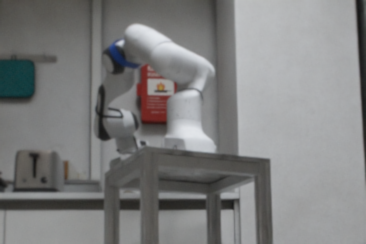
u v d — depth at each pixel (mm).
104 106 2536
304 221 2484
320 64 2598
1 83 2984
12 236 2330
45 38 3079
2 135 2976
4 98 3004
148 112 3039
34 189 2448
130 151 2733
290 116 2543
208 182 2278
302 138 2536
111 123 2615
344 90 2597
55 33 3091
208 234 2285
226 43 2834
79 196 2370
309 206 2497
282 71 2568
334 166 2539
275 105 2540
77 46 3098
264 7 2599
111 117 2590
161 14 3190
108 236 2085
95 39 3091
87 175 3008
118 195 2122
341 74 2606
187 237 2429
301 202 2494
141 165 1832
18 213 2346
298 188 2501
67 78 3066
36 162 2465
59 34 3093
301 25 2612
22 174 2452
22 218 2345
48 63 3063
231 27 2676
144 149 1817
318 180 2519
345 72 2610
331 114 2571
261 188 1979
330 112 2572
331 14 2641
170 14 3197
